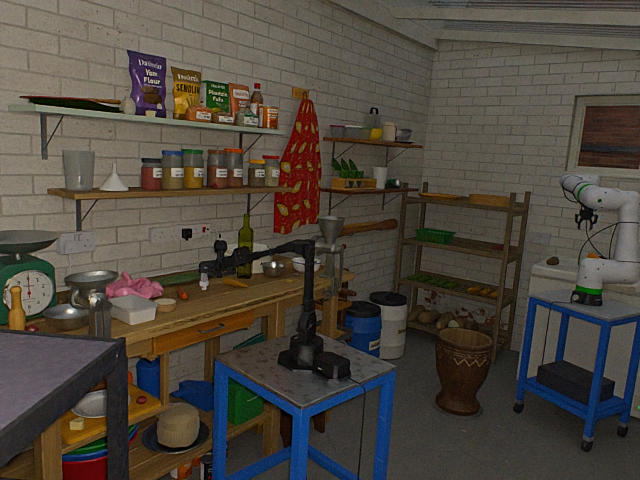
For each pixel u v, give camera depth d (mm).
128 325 1698
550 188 3788
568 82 3642
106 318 1502
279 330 2351
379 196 3900
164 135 2304
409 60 3948
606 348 2569
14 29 1763
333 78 3225
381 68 3649
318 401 1564
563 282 3187
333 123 3296
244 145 2704
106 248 2163
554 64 3687
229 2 2482
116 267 2214
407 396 3182
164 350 1832
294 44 2892
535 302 2902
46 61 1861
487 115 4025
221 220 2656
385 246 4095
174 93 2241
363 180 3375
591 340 3116
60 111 1717
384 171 3567
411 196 4323
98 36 1998
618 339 3024
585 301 2762
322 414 2687
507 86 3907
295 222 3036
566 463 2563
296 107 2987
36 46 1826
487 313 4186
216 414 1869
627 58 3407
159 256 2383
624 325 2997
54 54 1879
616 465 2572
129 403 1815
